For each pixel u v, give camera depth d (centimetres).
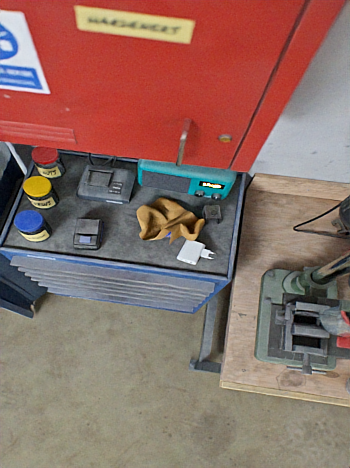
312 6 43.3
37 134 76.8
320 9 43.5
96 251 115.9
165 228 110.6
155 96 61.5
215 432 182.4
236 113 62.7
